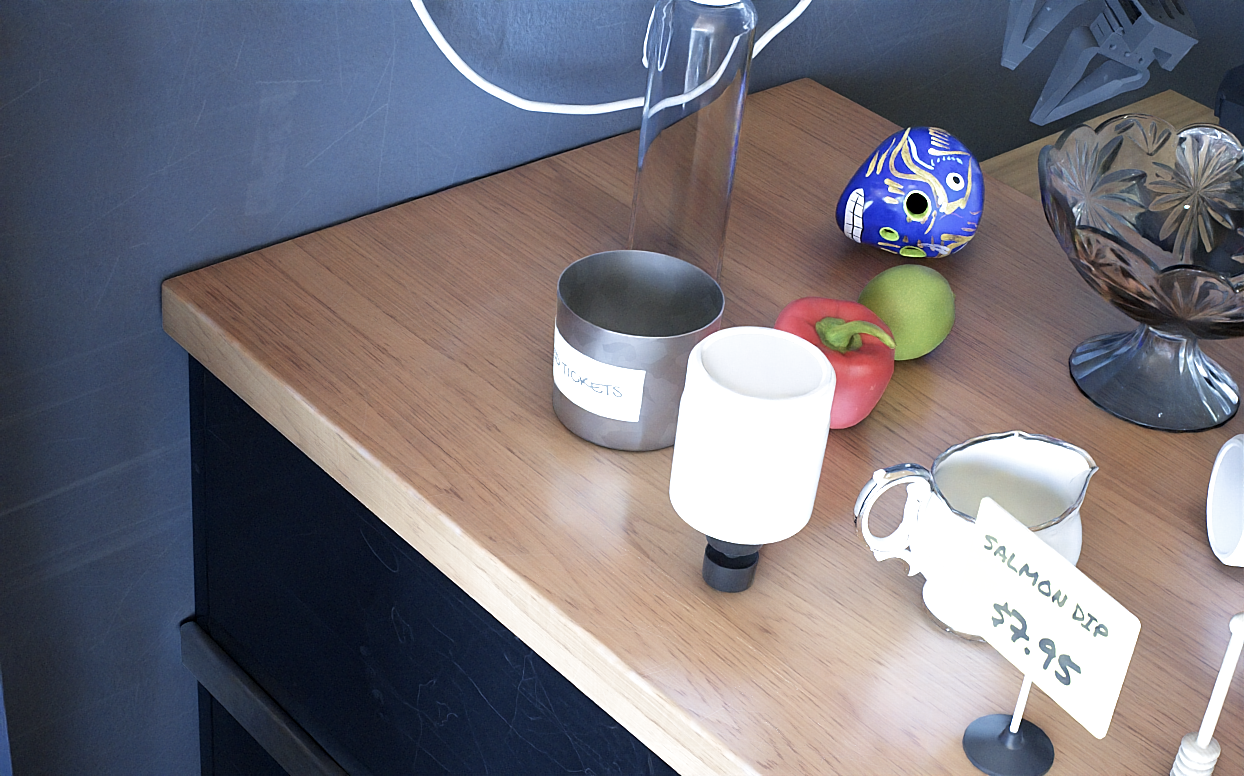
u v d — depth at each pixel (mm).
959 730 1042
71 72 1209
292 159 1364
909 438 1262
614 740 1123
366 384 1252
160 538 1448
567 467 1201
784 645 1086
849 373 1214
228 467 1381
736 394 1024
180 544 1465
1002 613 1007
